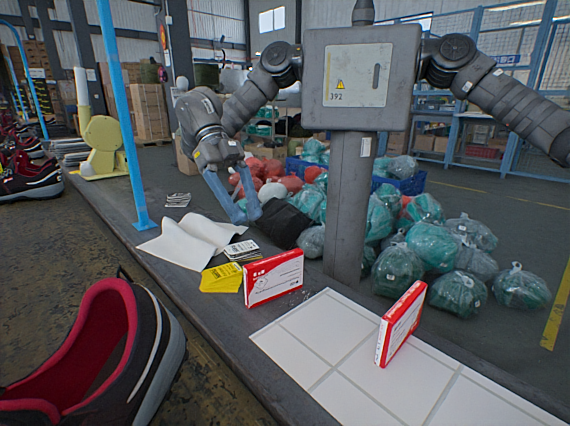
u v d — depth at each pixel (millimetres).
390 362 447
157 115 6967
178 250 760
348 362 447
